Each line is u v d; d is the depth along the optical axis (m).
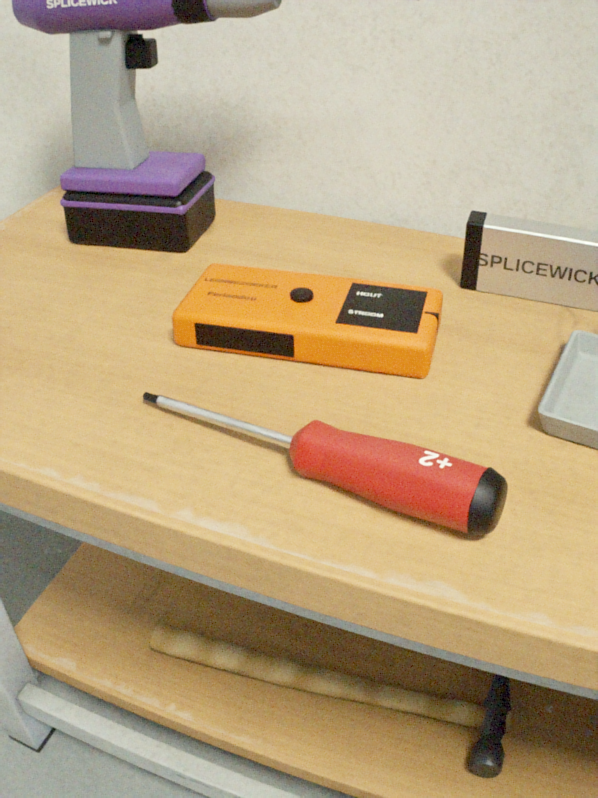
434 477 0.324
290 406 0.412
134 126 0.538
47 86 0.661
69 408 0.411
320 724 0.625
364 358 0.429
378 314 0.438
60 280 0.528
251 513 0.349
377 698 0.625
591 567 0.320
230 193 0.657
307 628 0.706
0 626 0.622
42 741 0.716
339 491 0.360
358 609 0.325
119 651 0.683
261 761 0.611
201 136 0.635
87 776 0.698
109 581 0.749
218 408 0.411
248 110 0.605
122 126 0.524
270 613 0.720
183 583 0.749
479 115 0.539
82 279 0.528
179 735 0.741
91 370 0.439
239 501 0.355
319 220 0.601
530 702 0.635
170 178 0.527
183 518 0.346
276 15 0.550
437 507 0.324
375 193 0.607
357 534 0.338
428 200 0.593
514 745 0.602
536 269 0.487
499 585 0.314
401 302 0.449
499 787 0.572
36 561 0.924
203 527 0.342
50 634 0.695
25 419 0.404
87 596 0.733
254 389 0.424
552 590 0.311
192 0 0.453
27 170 0.725
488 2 0.488
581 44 0.480
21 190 0.743
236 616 0.717
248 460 0.378
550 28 0.482
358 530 0.340
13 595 0.880
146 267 0.540
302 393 0.421
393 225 0.617
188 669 0.669
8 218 0.620
